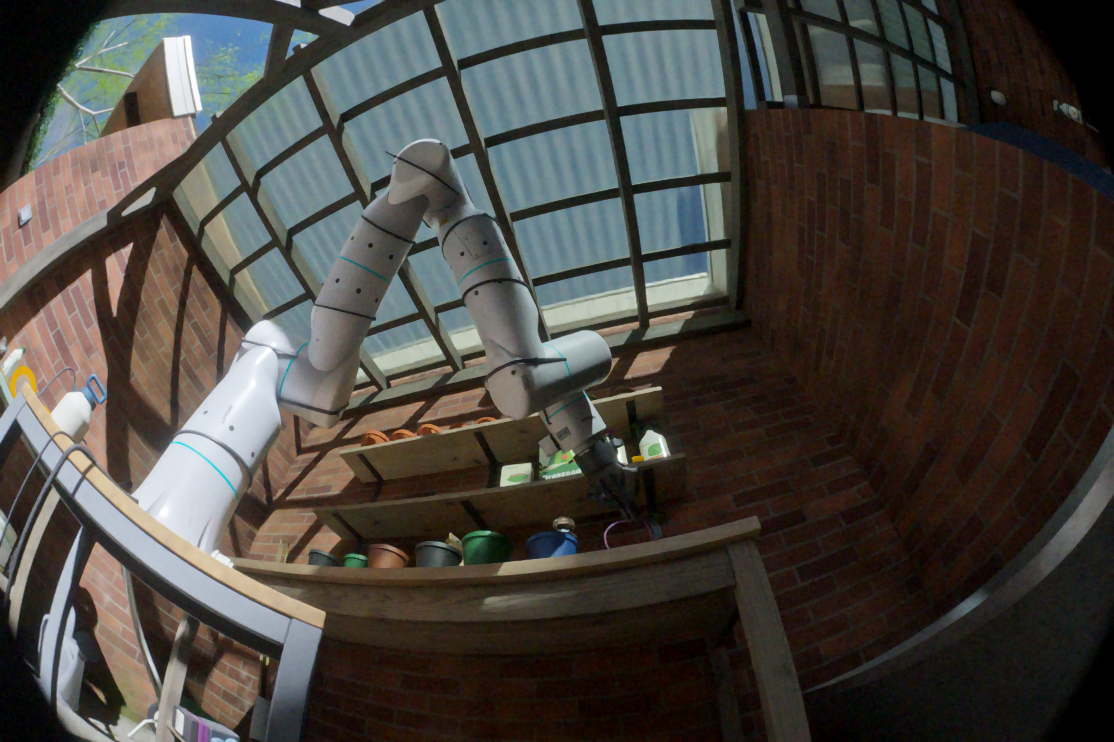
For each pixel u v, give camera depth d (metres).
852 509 0.915
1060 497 0.187
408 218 0.508
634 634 0.762
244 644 0.289
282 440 1.820
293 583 0.582
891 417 0.812
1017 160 0.172
